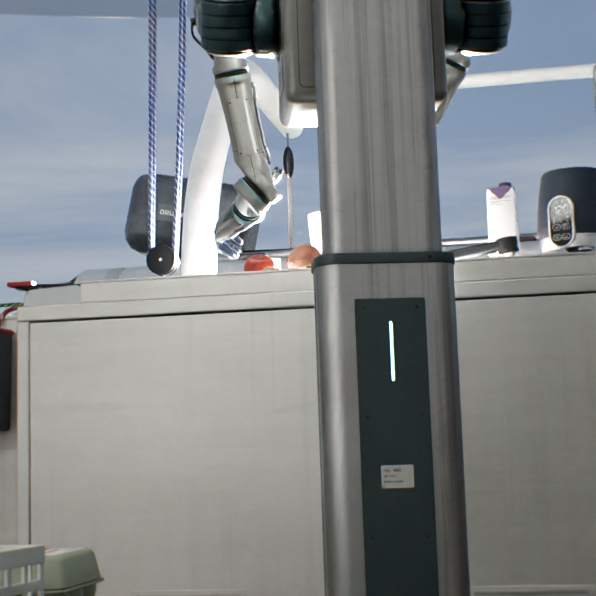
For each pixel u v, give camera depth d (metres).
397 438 1.786
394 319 1.810
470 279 2.344
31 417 2.463
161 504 2.393
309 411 2.363
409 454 1.784
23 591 1.212
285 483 2.354
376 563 1.760
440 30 2.015
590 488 2.252
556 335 2.298
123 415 2.429
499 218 2.642
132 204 4.641
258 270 2.564
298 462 2.355
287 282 2.408
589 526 2.243
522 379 2.299
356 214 1.846
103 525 2.408
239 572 2.348
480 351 2.319
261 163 2.426
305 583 2.323
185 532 2.377
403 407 1.793
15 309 2.642
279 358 2.387
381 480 1.776
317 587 2.318
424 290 1.821
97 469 2.425
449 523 1.776
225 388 2.399
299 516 2.341
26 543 2.432
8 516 2.571
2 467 2.587
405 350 1.805
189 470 2.391
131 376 2.437
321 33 1.892
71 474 2.433
